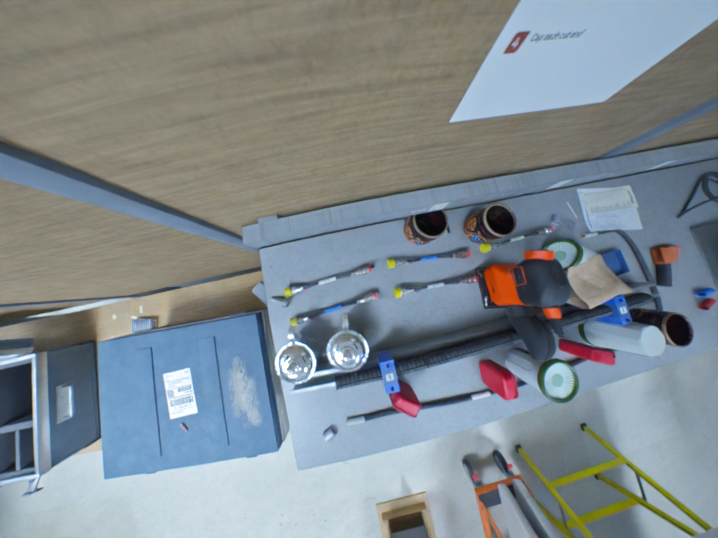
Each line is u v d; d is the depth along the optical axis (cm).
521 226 47.8
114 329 76.0
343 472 116.5
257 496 113.7
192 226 26.6
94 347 74.8
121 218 21.5
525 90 15.5
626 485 115.6
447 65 12.5
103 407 51.0
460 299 45.0
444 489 115.3
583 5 10.0
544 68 13.7
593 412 122.5
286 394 41.6
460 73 13.2
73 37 7.4
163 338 54.1
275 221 30.7
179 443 49.9
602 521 112.4
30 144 11.0
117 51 8.1
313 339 41.1
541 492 115.1
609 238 47.6
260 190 23.3
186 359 53.3
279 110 13.4
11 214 16.2
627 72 15.3
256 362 53.5
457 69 12.9
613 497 114.5
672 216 48.8
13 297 41.6
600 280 38.0
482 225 39.2
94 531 108.8
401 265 46.0
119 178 15.6
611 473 116.7
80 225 20.7
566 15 10.4
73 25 7.0
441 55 11.7
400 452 118.6
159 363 53.0
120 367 52.7
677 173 50.8
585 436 120.2
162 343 53.9
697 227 47.5
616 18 10.9
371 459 117.9
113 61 8.4
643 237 47.8
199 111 12.0
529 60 12.9
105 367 52.6
